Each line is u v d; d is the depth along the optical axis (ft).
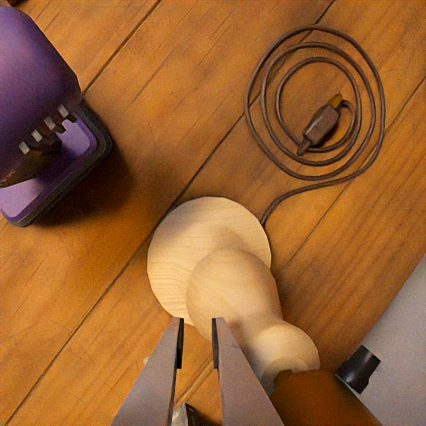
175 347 0.538
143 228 1.326
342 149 1.403
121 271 1.337
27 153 0.585
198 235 1.247
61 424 1.358
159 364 0.491
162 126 1.299
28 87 0.527
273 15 1.312
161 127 1.298
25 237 1.270
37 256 1.282
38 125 0.576
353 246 1.452
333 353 1.490
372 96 1.381
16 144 0.570
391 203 1.457
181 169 1.324
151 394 0.425
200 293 0.885
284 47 1.330
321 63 1.356
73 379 1.347
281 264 1.415
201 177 1.337
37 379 1.327
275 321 0.644
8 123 0.538
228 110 1.326
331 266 1.447
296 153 1.340
